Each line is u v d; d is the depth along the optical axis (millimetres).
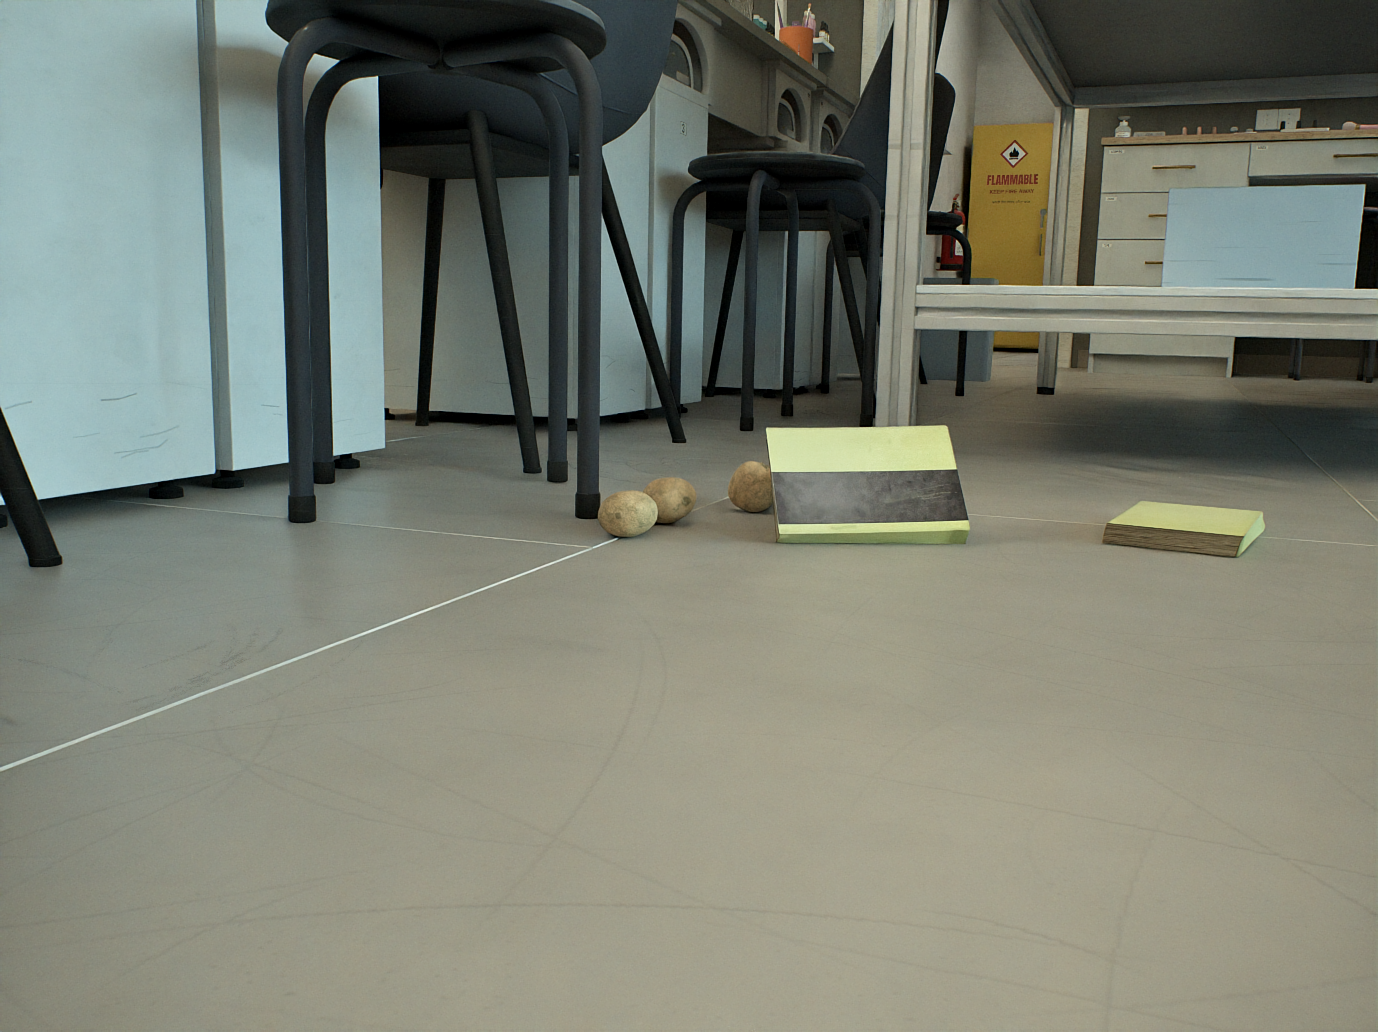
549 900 383
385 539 988
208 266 1195
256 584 815
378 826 435
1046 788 485
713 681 619
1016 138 8675
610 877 399
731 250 2789
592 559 925
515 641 687
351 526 1044
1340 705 602
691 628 724
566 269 1319
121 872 395
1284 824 455
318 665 632
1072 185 5546
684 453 1673
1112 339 5026
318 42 1013
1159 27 2554
